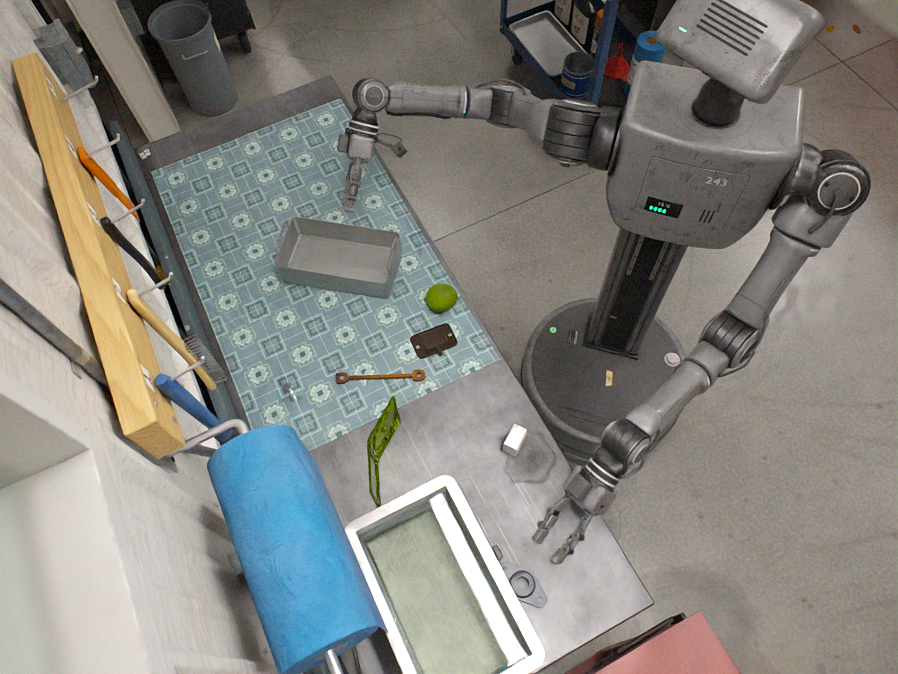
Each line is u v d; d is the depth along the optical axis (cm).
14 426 54.6
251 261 161.4
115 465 67.0
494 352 148.1
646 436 120.5
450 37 326.4
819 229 117.4
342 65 320.1
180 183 173.2
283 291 157.2
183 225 167.1
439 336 148.8
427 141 296.4
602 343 216.1
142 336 85.7
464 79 313.0
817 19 89.3
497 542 129.6
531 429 139.8
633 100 116.3
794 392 236.8
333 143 177.7
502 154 291.4
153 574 70.0
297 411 143.3
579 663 200.1
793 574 209.4
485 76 313.5
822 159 113.7
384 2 339.9
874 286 255.2
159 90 280.7
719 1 95.0
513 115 143.5
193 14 285.7
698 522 217.6
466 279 262.9
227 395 143.4
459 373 146.1
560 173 285.5
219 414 133.0
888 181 277.5
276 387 146.1
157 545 74.9
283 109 184.2
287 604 72.8
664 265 172.5
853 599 205.6
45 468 61.5
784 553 212.3
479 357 147.7
